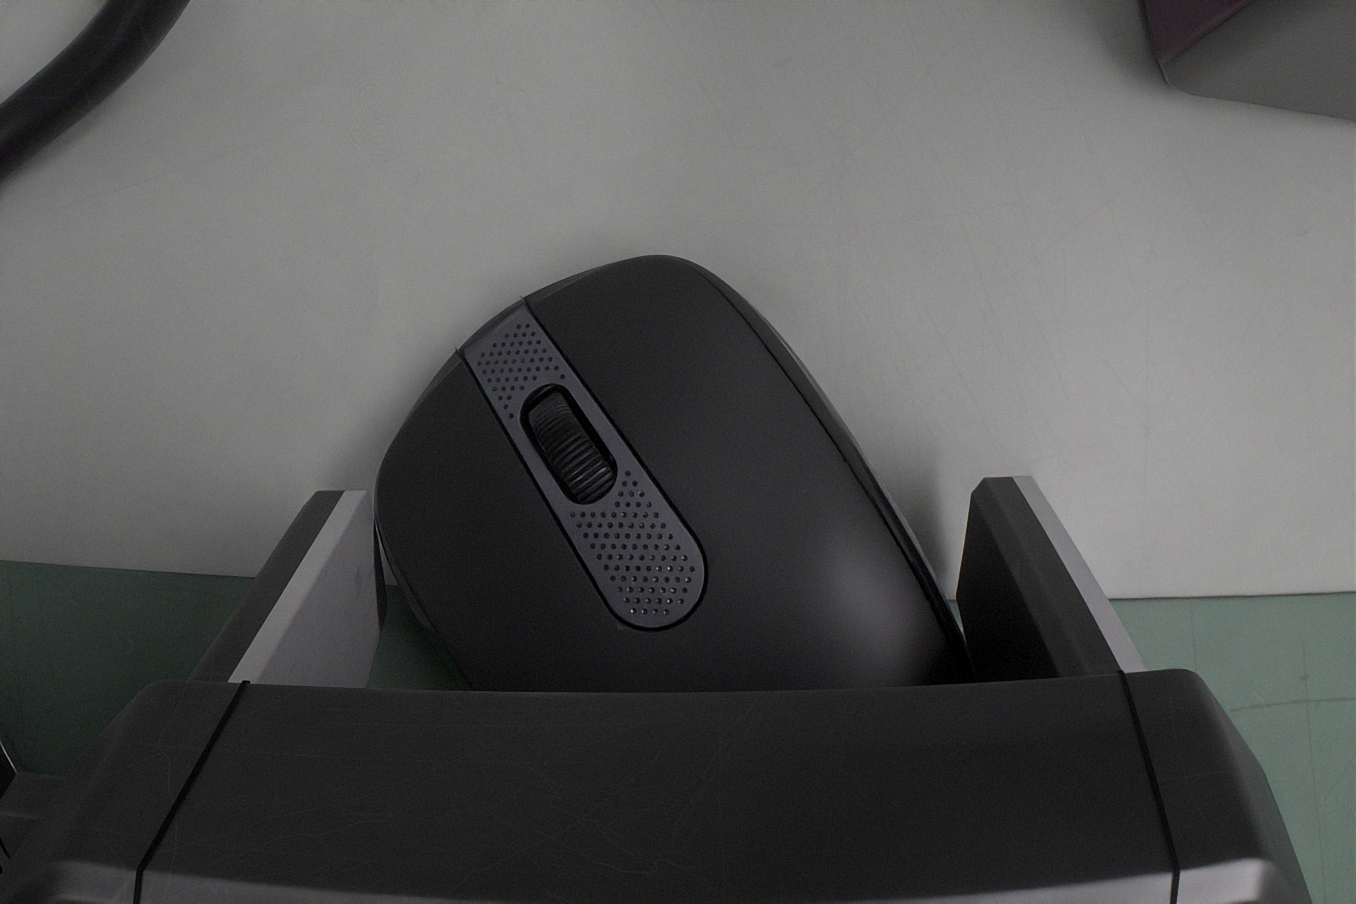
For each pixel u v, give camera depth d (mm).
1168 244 136
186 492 189
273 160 181
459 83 171
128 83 189
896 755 74
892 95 150
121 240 190
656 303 145
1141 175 137
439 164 173
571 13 165
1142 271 138
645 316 145
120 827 84
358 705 92
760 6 155
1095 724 70
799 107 155
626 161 164
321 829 80
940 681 120
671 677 128
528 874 73
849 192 153
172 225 187
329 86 178
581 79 165
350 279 178
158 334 189
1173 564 138
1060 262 142
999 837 64
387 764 85
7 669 199
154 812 85
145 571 190
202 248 186
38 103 179
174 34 186
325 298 180
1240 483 133
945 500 151
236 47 182
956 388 149
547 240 168
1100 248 140
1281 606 129
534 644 138
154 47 173
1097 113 138
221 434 186
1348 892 121
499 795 80
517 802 79
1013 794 67
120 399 192
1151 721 68
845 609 121
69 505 196
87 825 84
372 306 177
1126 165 137
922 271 150
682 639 128
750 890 67
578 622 135
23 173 196
